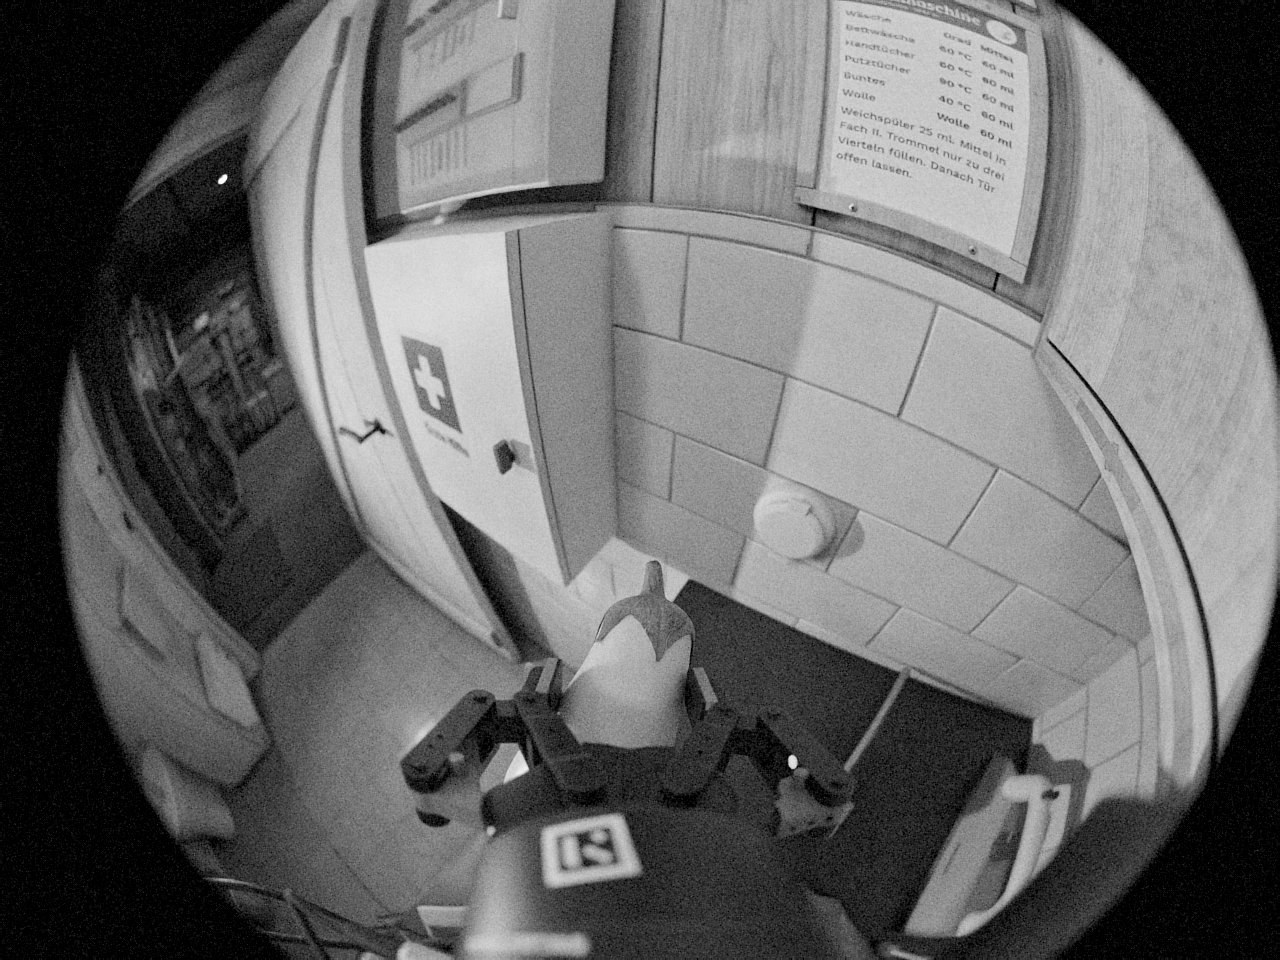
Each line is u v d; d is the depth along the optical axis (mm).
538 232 256
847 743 387
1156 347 55
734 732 136
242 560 1334
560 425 384
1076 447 202
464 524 1027
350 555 1539
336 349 573
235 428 1917
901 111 151
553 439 383
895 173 186
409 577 1252
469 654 1298
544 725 111
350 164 303
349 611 1322
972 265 198
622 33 187
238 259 1487
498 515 500
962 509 298
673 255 314
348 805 713
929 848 255
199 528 1115
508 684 1236
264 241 509
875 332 265
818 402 326
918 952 129
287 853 395
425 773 76
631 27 180
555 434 383
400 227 474
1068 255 129
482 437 405
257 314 1926
